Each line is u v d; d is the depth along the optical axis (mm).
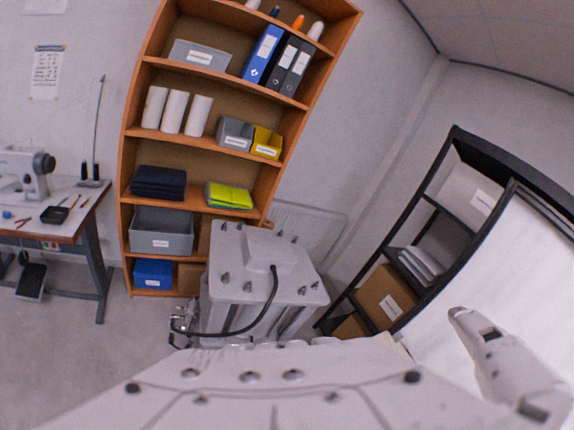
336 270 2142
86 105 539
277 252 749
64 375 452
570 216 336
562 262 271
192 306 893
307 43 619
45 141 482
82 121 575
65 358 521
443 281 669
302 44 623
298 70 700
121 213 783
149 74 574
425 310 742
